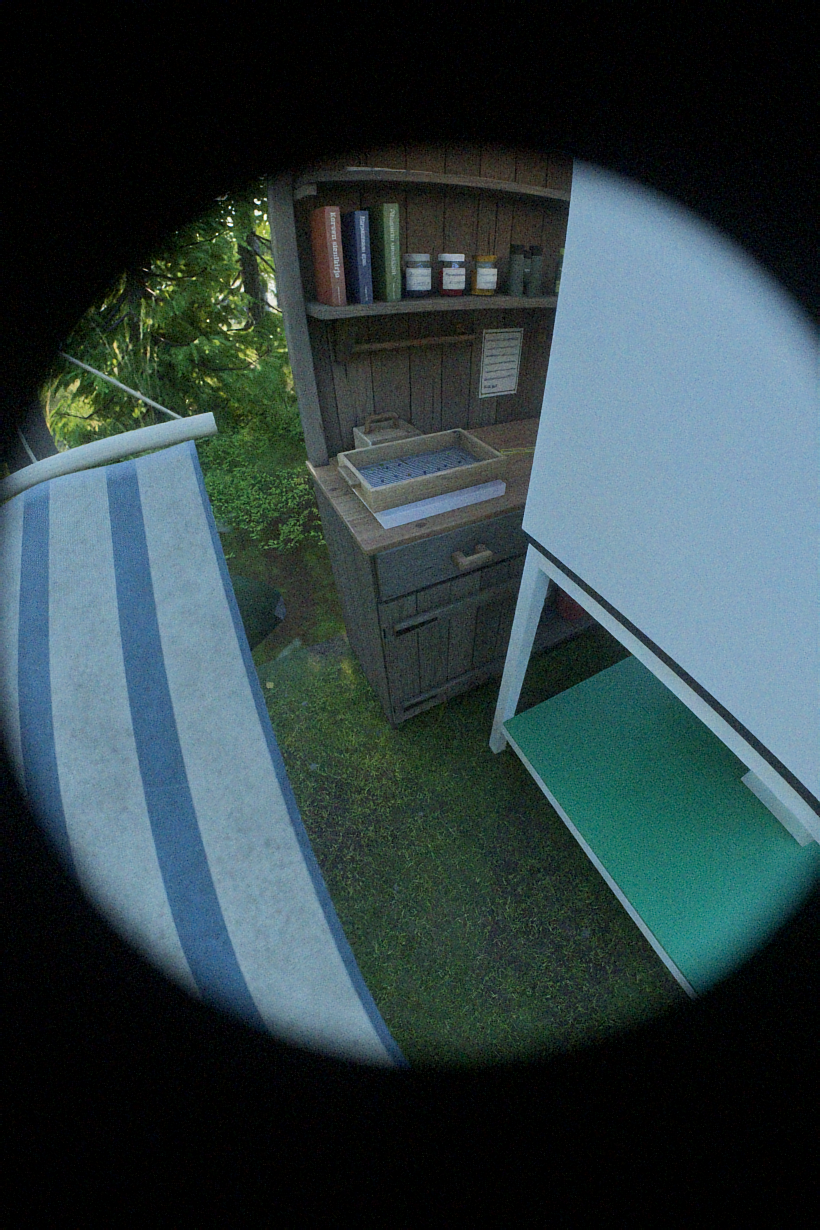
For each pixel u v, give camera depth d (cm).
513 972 92.0
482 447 103.7
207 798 29.7
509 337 118.1
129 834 27.1
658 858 91.8
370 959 93.7
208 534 42.4
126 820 27.6
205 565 40.6
